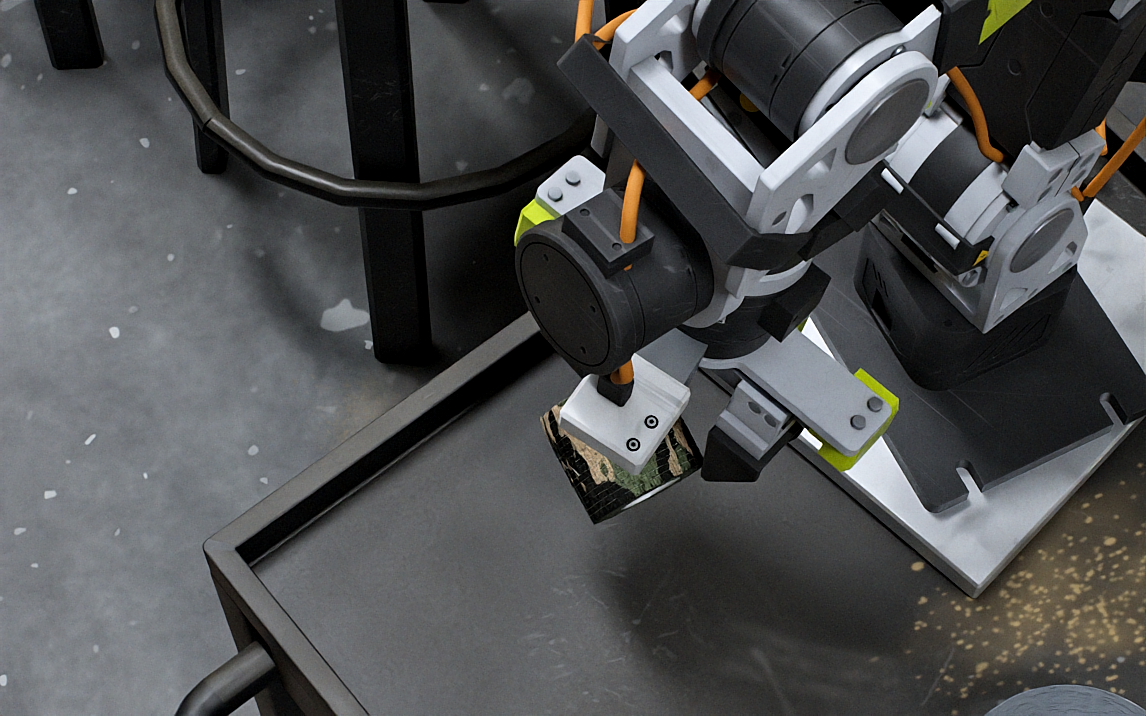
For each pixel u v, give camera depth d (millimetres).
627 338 783
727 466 934
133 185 2061
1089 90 905
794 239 772
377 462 1086
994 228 966
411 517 1082
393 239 1821
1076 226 1006
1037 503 1070
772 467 1096
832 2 746
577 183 921
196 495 1922
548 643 1054
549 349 1123
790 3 746
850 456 886
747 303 853
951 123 966
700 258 794
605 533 1079
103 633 1865
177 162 2073
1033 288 1033
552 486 1090
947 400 1084
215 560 1045
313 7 2153
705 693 1044
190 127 2090
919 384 1086
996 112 940
